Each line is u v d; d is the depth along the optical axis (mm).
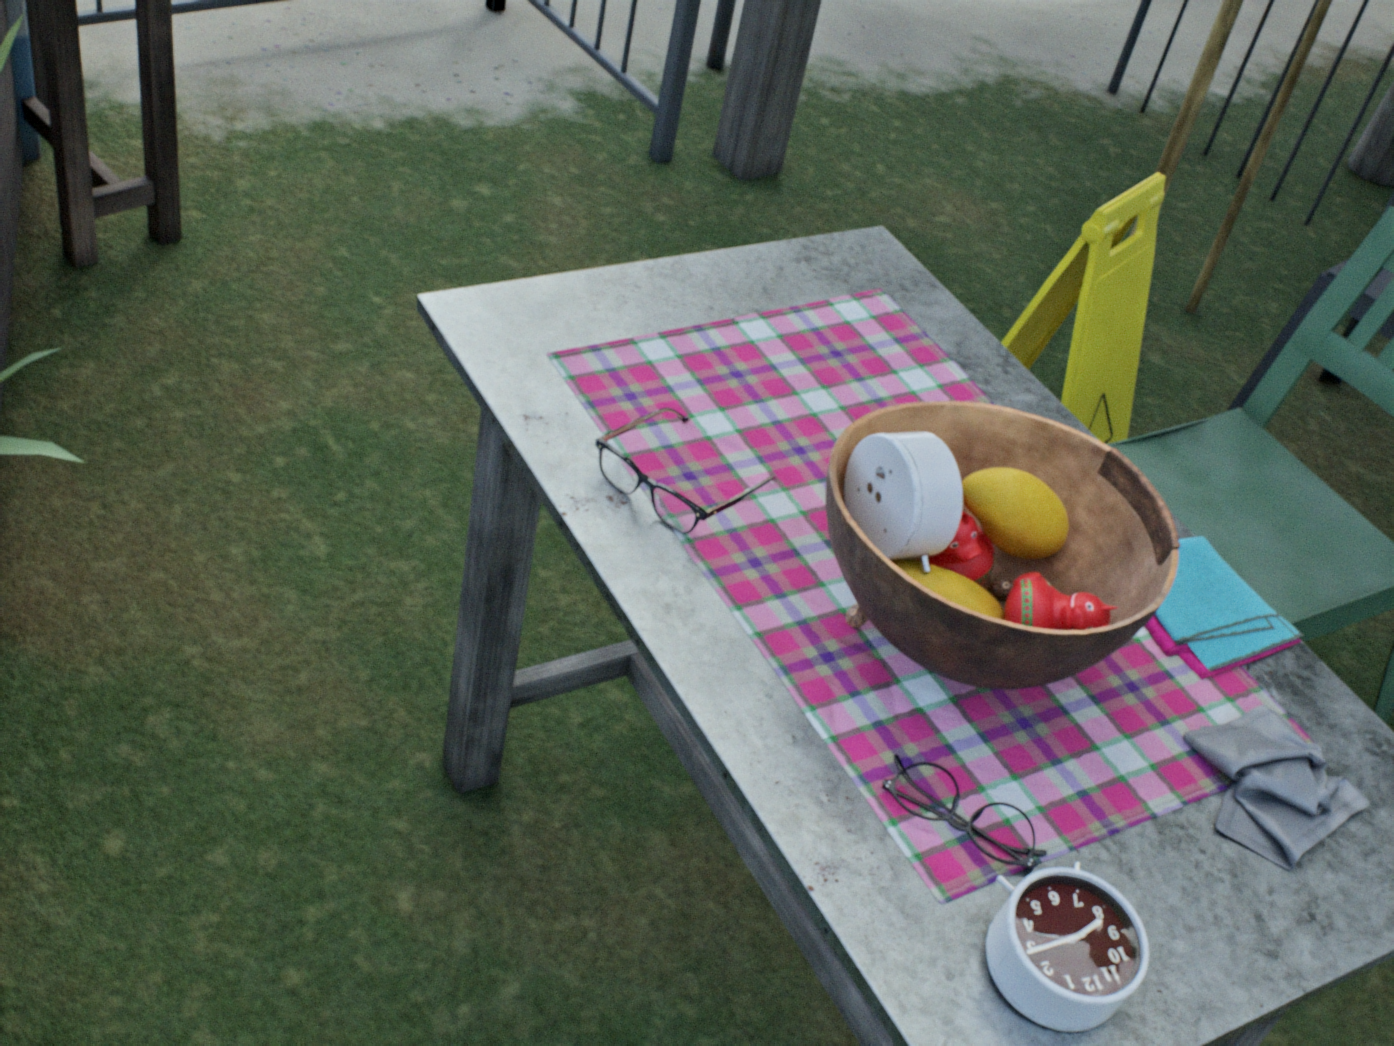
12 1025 1796
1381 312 2218
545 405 1623
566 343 1707
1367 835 1386
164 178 2848
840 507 1335
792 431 1662
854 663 1428
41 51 3096
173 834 2016
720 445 1624
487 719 2058
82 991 1840
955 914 1246
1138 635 1524
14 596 2255
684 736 2075
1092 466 1479
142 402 2605
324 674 2251
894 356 1798
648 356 1714
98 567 2324
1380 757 1461
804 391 1718
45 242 2875
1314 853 1360
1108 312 2462
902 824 1302
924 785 1337
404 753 2174
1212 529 2162
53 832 1987
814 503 1583
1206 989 1236
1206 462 2282
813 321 1820
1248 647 1530
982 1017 1182
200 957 1898
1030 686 1353
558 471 1551
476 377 1636
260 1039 1836
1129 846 1329
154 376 2658
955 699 1418
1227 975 1250
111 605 2275
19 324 2694
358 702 2225
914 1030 1163
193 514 2437
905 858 1278
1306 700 1500
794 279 1880
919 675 1432
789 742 1347
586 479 1549
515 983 1947
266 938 1932
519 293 1759
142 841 2000
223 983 1879
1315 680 1523
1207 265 3334
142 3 2634
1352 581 2137
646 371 1694
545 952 1986
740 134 3441
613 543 1489
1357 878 1348
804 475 1612
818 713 1376
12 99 2891
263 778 2103
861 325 1832
